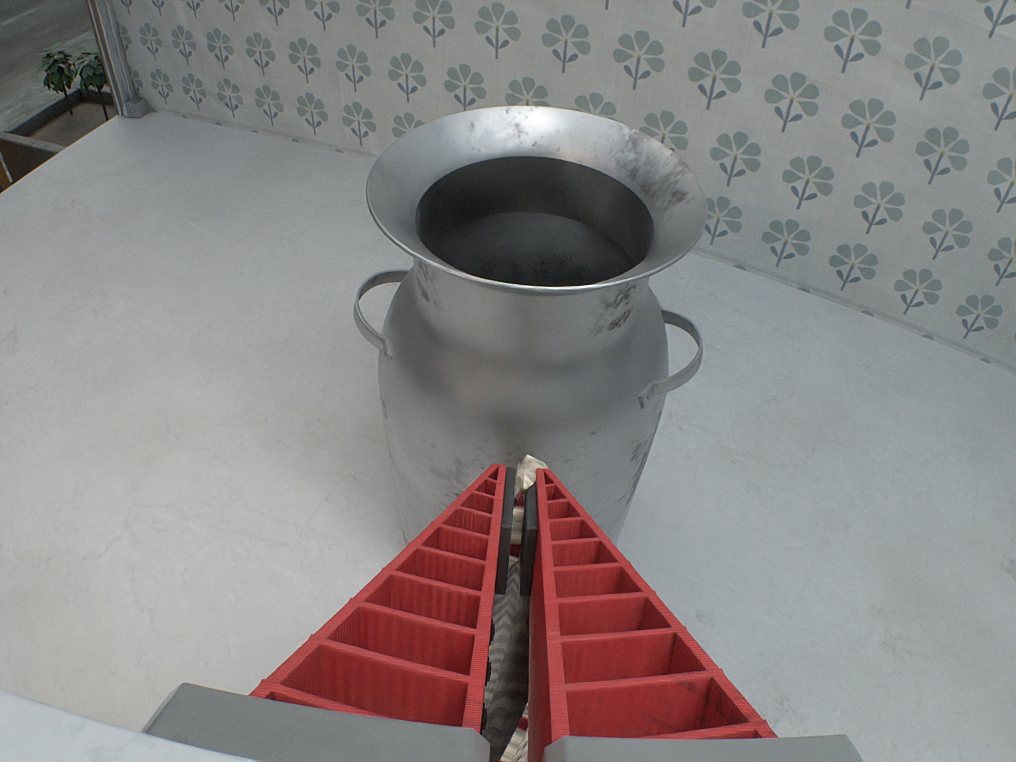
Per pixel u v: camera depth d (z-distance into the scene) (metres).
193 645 0.439
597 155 0.336
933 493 0.536
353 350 0.637
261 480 0.536
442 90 0.750
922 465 0.557
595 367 0.304
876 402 0.607
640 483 0.544
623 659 0.075
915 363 0.645
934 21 0.462
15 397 0.585
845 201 0.621
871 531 0.511
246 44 0.820
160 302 0.679
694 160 0.673
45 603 0.448
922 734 0.394
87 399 0.587
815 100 0.567
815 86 0.558
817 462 0.559
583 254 0.404
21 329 0.650
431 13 0.684
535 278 0.438
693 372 0.334
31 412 0.574
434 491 0.360
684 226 0.283
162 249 0.742
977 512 0.521
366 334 0.348
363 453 0.558
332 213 0.788
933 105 0.511
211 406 0.586
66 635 0.433
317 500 0.526
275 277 0.707
